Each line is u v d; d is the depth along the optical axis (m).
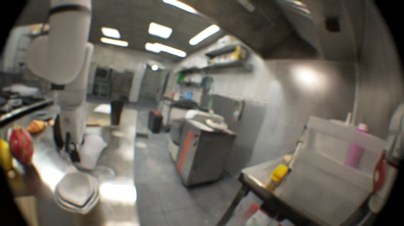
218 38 2.597
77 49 0.088
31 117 0.165
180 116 3.029
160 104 4.385
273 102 1.342
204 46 3.303
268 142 1.315
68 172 0.116
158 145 2.116
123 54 4.511
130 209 0.172
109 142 0.394
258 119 1.510
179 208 0.895
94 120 0.518
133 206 0.183
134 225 0.137
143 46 4.181
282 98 1.235
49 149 0.160
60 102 0.138
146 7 1.622
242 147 1.660
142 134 2.381
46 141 0.172
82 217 0.087
